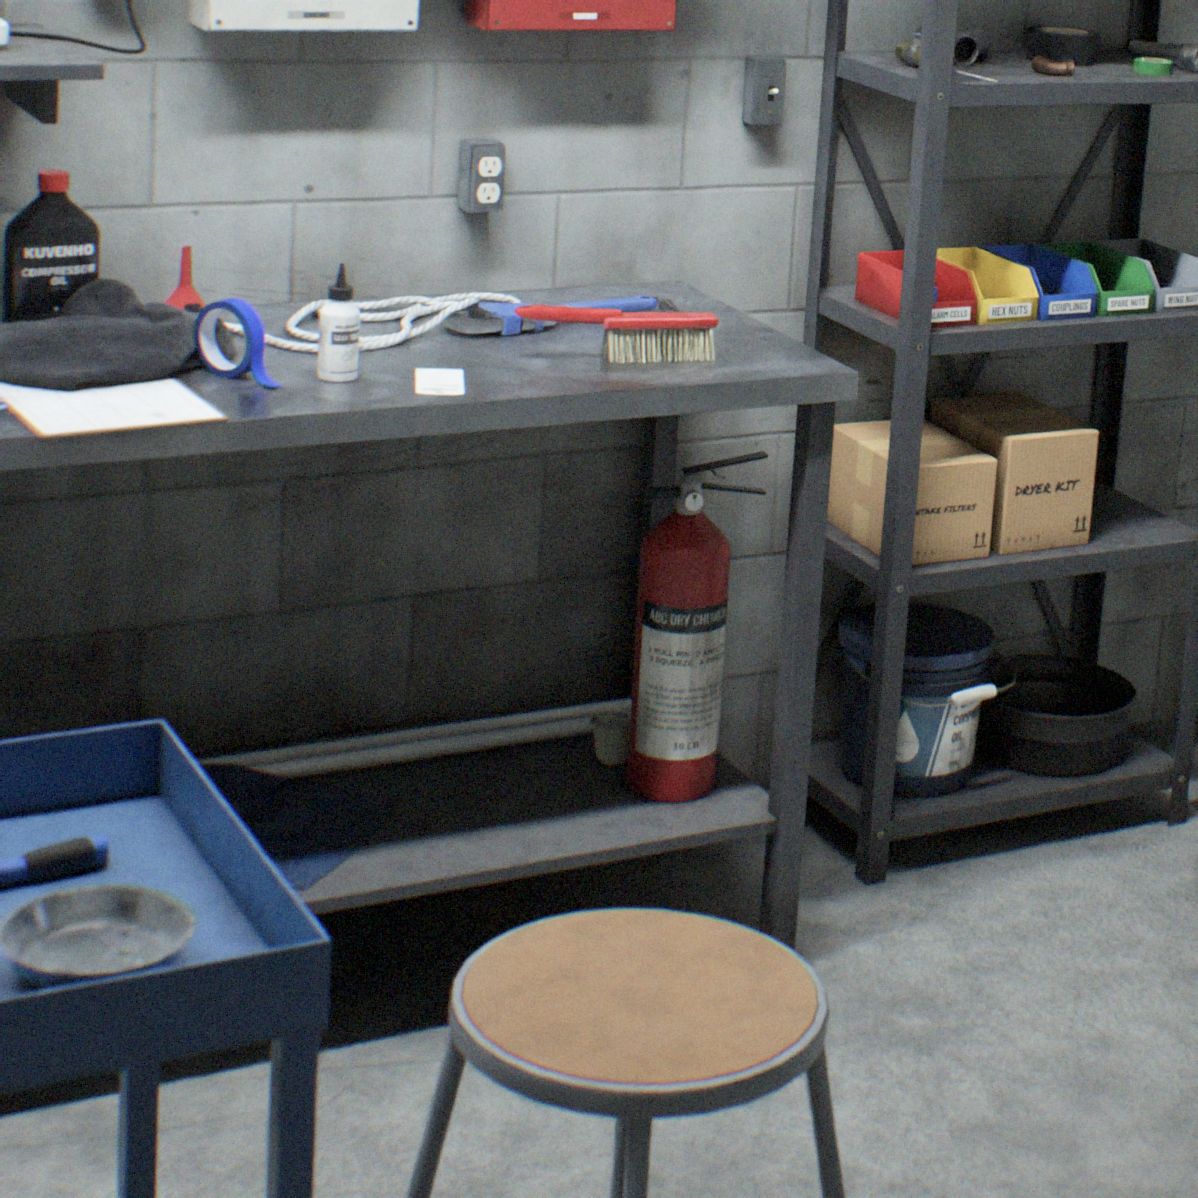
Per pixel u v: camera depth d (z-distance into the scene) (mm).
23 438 3058
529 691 4107
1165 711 4810
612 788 3821
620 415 3467
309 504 3853
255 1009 1997
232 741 3863
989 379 4454
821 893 4081
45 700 3702
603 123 3981
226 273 3718
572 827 3683
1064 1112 3507
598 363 3583
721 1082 2348
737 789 3854
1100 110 4464
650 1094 2323
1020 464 4165
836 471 4241
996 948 3950
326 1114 3353
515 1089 2348
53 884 2218
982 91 3944
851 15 4171
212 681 3828
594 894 4014
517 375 3490
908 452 3999
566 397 3420
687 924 2631
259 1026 2002
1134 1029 3743
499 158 3844
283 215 3745
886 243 4291
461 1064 2477
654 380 3521
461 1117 3373
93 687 3735
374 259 3831
